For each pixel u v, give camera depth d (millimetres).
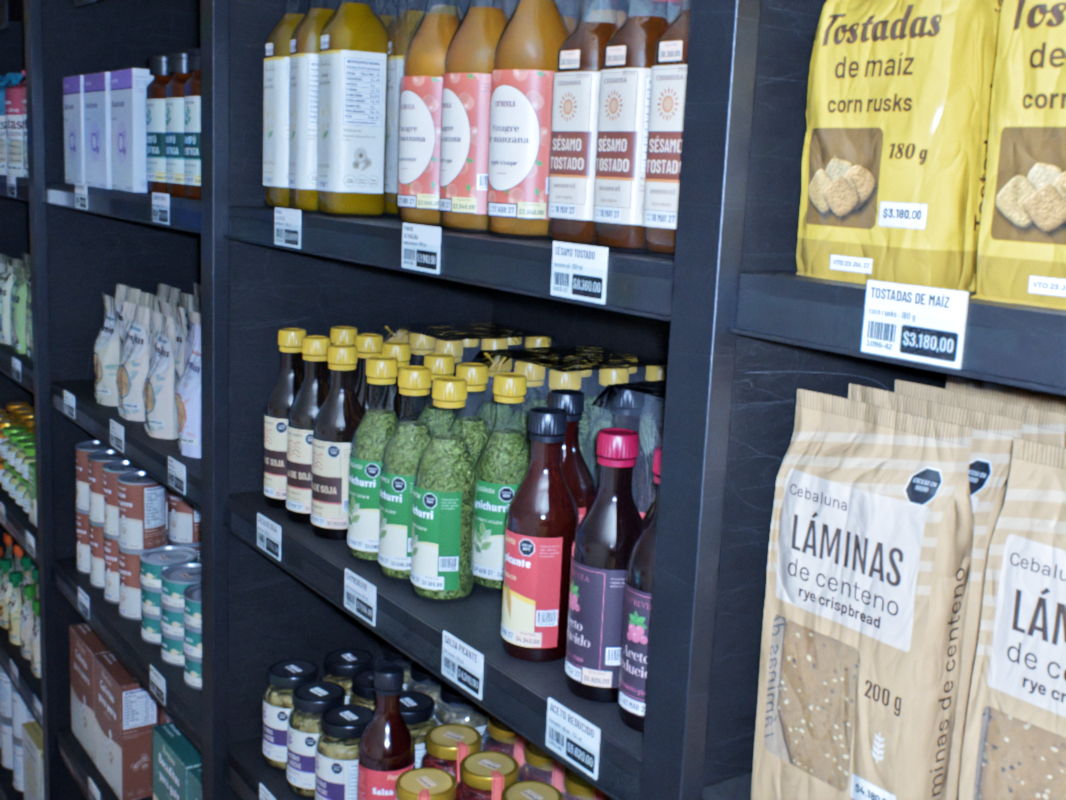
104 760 2075
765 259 767
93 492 2039
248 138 1418
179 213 1538
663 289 798
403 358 1331
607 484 926
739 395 774
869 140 685
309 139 1278
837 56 703
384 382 1221
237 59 1395
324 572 1253
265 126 1360
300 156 1284
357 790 1285
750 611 813
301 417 1344
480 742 1317
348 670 1494
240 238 1366
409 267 1066
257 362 1471
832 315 683
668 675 791
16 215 2841
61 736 2224
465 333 1451
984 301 619
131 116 1738
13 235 2845
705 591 770
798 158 768
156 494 1910
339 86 1213
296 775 1407
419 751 1380
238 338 1452
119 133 1793
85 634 2176
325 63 1228
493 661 1010
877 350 657
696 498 759
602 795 1224
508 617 1014
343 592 1219
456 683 1044
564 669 1000
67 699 2255
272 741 1465
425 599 1147
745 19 710
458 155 1038
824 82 711
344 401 1298
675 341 766
